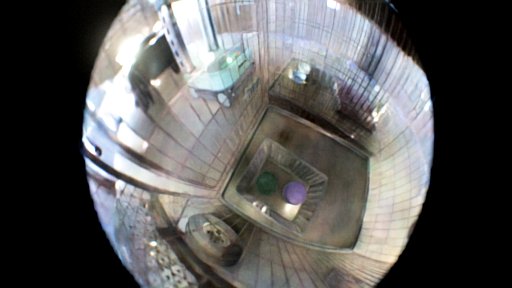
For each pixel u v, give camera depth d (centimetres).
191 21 202.8
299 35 156.0
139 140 72.6
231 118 69.9
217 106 76.8
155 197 15.3
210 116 72.8
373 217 25.3
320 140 55.8
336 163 48.2
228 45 154.7
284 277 23.9
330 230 32.2
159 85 134.8
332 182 44.0
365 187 36.9
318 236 32.3
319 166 49.1
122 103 184.6
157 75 73.1
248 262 30.4
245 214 41.5
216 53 72.6
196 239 18.7
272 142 40.4
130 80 48.0
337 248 25.1
